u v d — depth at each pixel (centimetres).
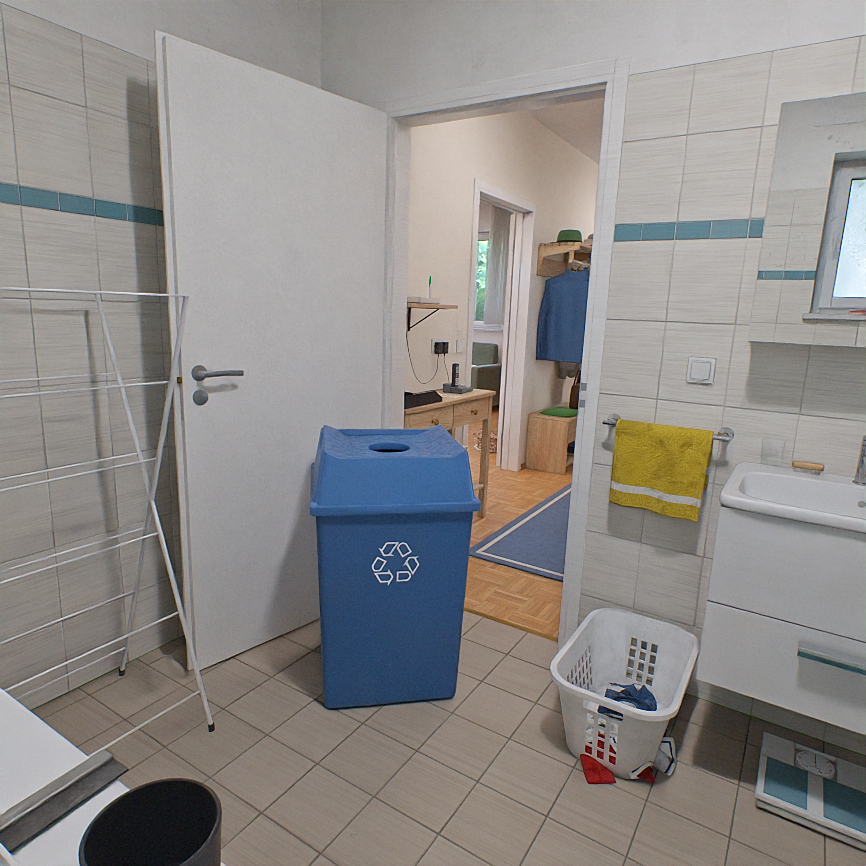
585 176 524.4
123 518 203.3
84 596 195.6
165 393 210.3
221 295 191.5
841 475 171.9
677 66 179.1
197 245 183.2
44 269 172.1
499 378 770.7
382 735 181.1
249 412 205.9
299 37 238.1
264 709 190.7
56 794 51.3
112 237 187.1
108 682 201.1
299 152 203.8
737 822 154.6
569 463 487.7
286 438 219.0
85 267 181.6
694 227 183.2
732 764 174.6
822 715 144.3
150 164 194.2
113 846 41.2
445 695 197.0
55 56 167.0
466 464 181.6
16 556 176.5
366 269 233.7
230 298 194.0
